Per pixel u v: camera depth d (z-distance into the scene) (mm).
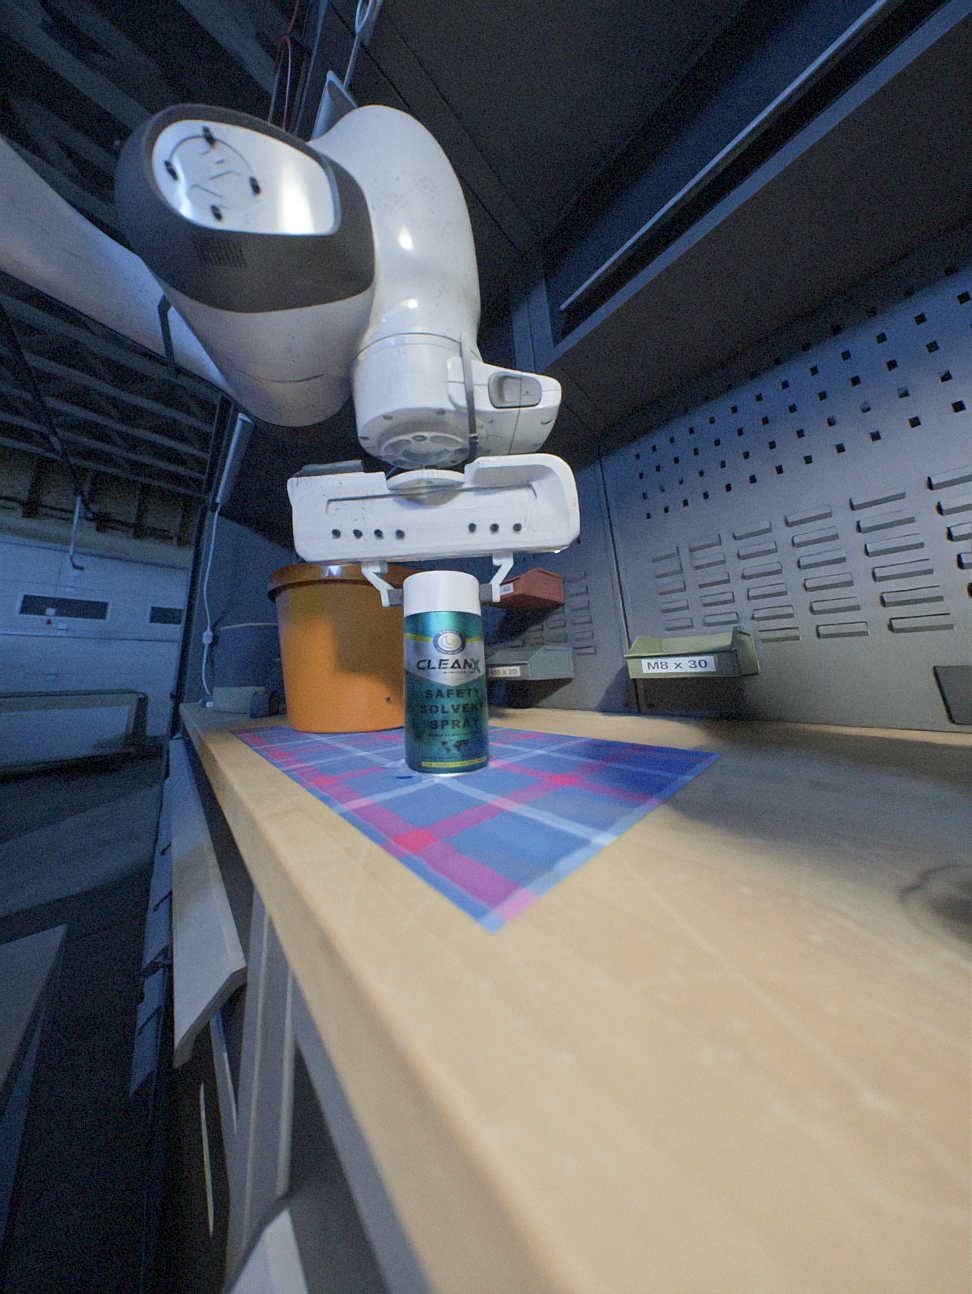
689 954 75
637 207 404
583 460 643
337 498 224
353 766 244
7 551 3219
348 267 157
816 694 381
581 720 465
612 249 425
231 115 131
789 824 137
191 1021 175
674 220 369
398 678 417
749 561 438
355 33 358
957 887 95
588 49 372
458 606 232
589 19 355
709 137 350
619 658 552
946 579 324
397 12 348
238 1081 180
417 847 124
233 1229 156
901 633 340
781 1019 60
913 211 331
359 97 399
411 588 242
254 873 148
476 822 145
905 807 150
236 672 699
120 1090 636
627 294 401
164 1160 364
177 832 401
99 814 2018
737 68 337
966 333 330
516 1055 56
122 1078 655
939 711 319
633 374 503
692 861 112
